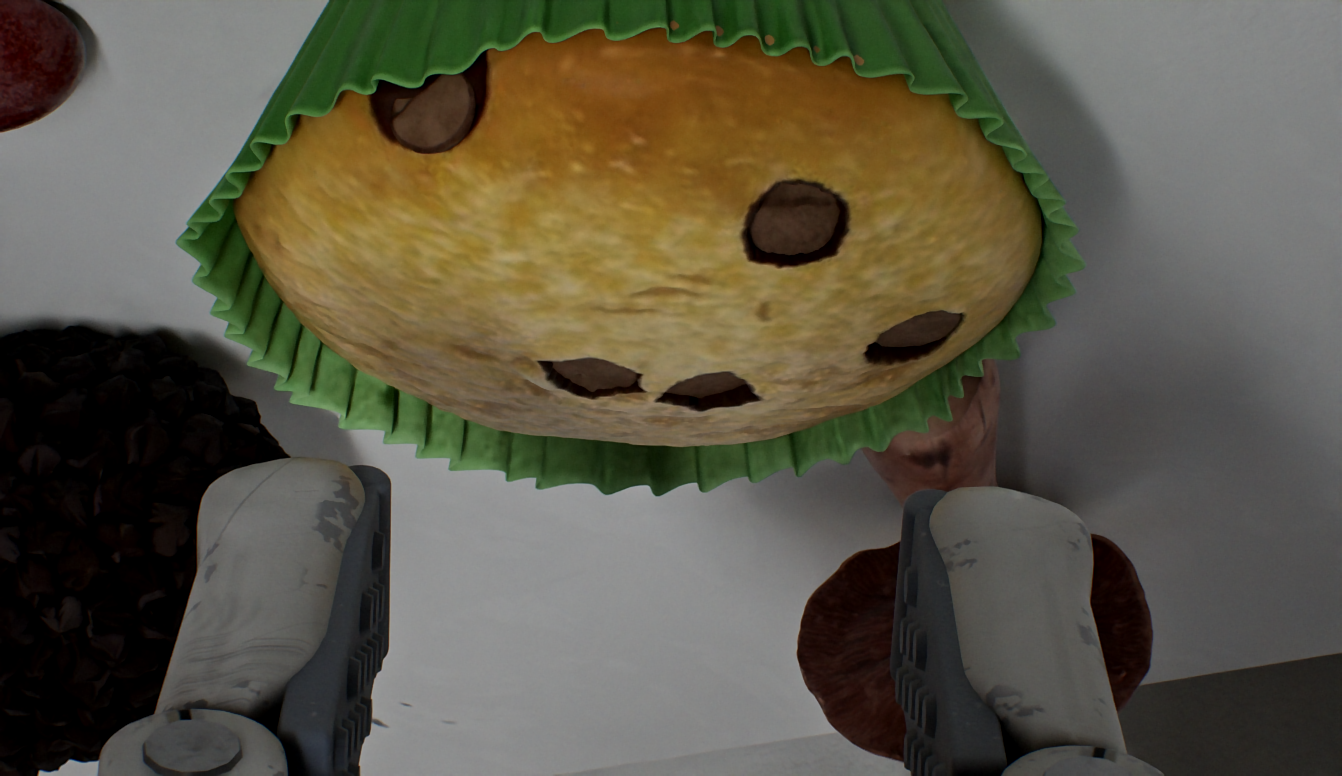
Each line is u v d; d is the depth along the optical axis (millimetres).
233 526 272
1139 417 412
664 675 466
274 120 317
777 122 306
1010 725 254
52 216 379
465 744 482
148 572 379
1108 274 388
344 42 318
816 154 308
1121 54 356
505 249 314
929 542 275
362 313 329
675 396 334
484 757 485
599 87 304
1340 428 414
